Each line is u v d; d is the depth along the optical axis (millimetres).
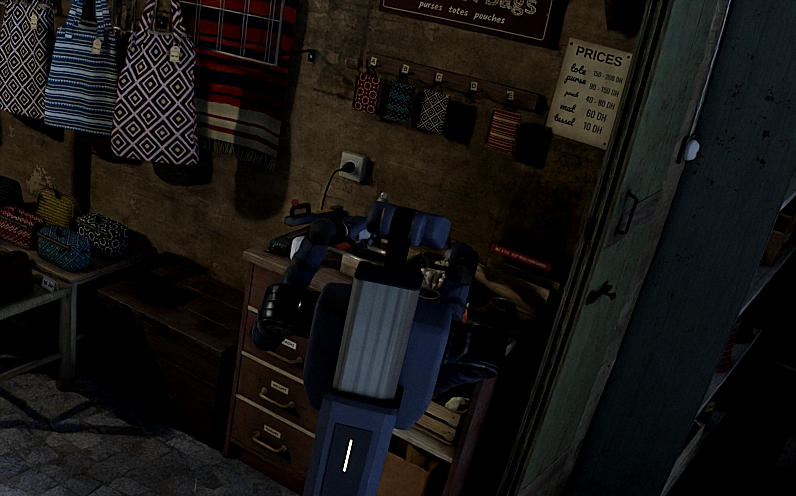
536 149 2576
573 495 3083
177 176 3675
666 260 2583
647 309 2677
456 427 2614
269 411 3049
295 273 2349
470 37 2598
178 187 3695
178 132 3191
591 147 2453
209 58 3317
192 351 3210
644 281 2666
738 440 3501
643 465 2854
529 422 2428
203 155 3534
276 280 2827
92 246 3680
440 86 2656
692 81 2112
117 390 3604
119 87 3166
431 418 2651
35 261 3588
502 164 2672
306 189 3240
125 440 3369
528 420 2450
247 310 2963
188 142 3200
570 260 2617
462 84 2653
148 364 3410
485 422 2585
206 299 3424
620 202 2073
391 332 1816
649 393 2761
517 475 2532
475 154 2720
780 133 2228
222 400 3251
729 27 2228
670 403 2720
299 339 2844
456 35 2626
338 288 2026
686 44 1967
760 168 2298
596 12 2313
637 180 2100
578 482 3052
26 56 3547
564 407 2489
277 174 3312
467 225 2824
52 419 3469
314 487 2056
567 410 2528
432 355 1915
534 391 2385
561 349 2308
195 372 3237
